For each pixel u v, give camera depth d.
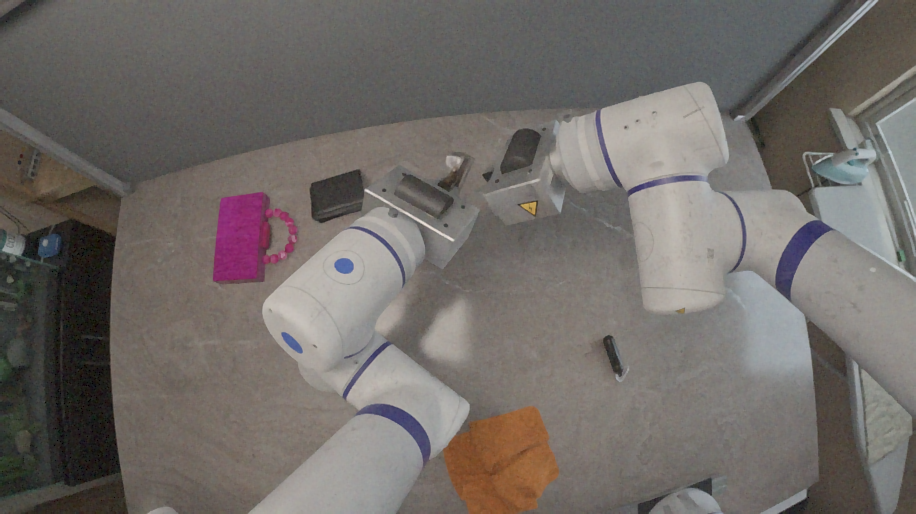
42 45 0.350
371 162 0.848
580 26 0.604
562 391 0.735
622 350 0.752
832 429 1.082
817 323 0.272
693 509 0.560
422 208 0.497
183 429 0.706
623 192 0.832
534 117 0.875
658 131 0.350
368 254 0.402
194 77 0.565
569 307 0.774
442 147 0.855
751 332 0.755
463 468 0.699
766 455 0.682
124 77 0.495
